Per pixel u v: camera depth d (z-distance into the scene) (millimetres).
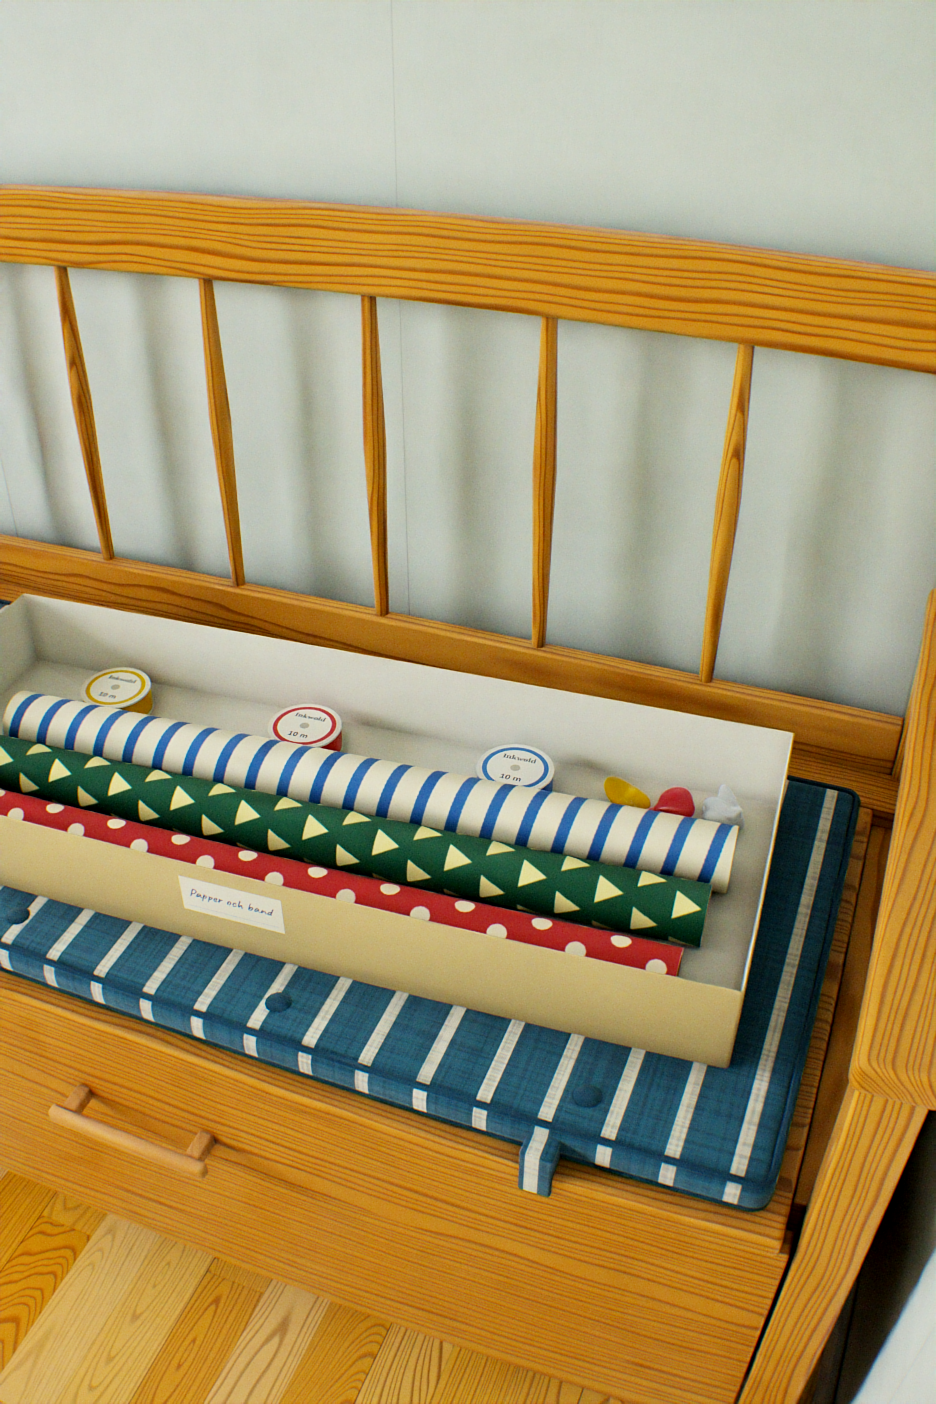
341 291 1134
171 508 1432
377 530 1276
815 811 1109
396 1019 925
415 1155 913
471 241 1061
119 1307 1212
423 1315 1066
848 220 993
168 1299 1221
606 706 1108
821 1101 927
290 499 1363
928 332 963
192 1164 981
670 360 1121
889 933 742
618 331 1123
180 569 1422
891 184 964
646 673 1251
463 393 1216
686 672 1253
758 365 1093
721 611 1188
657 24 958
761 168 995
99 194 1165
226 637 1202
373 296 1136
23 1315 1199
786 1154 865
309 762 1079
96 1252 1263
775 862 1057
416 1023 922
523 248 1048
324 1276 1090
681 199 1034
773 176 995
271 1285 1237
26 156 1235
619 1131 843
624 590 1276
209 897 952
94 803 1077
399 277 1104
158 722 1123
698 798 1121
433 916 951
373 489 1247
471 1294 1011
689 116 992
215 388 1248
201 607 1415
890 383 1057
